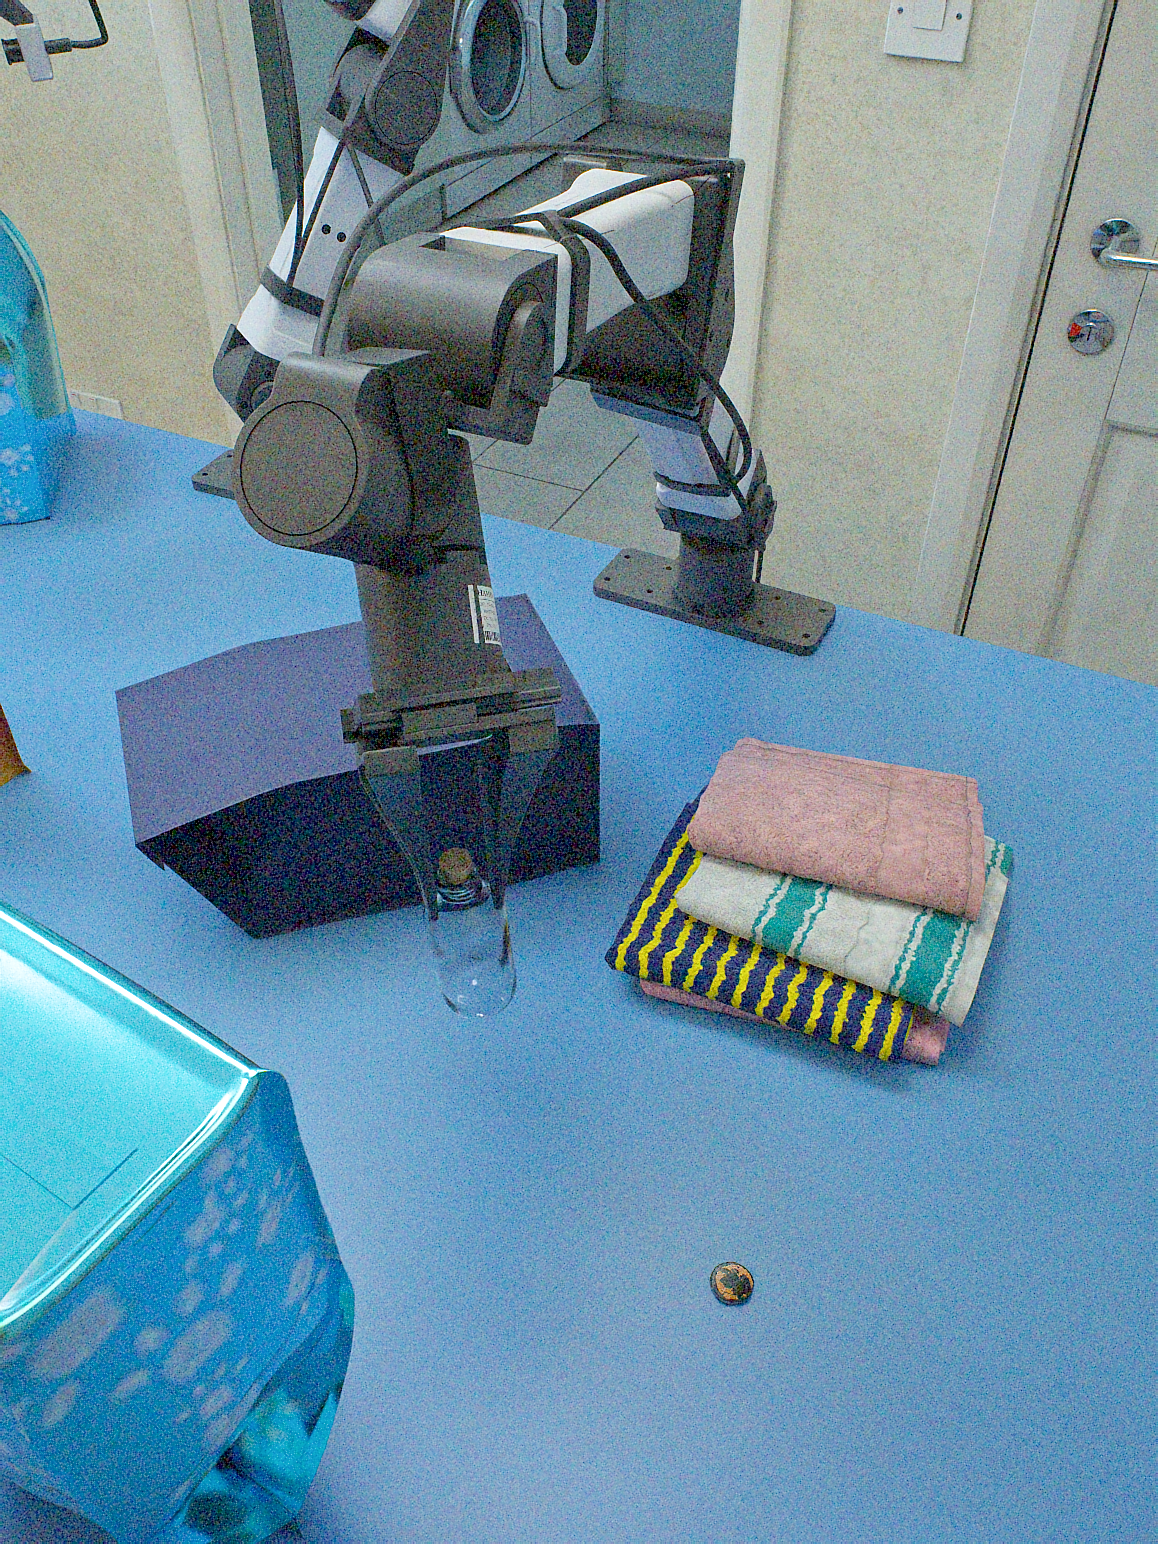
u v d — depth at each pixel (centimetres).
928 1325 64.2
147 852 75.3
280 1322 47.8
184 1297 41.5
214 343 204.6
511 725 51.4
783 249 158.1
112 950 81.9
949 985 73.7
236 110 185.5
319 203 105.5
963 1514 57.8
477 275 52.2
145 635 107.2
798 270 158.9
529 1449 59.7
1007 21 133.8
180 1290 41.1
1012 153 139.5
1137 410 151.7
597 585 111.3
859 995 75.4
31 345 114.2
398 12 100.7
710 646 106.6
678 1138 72.0
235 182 190.5
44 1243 37.0
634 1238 67.6
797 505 178.5
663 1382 62.0
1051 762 96.0
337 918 83.9
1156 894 86.1
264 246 198.6
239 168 190.4
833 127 147.3
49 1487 42.2
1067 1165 70.9
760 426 173.7
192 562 115.5
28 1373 36.8
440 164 62.2
